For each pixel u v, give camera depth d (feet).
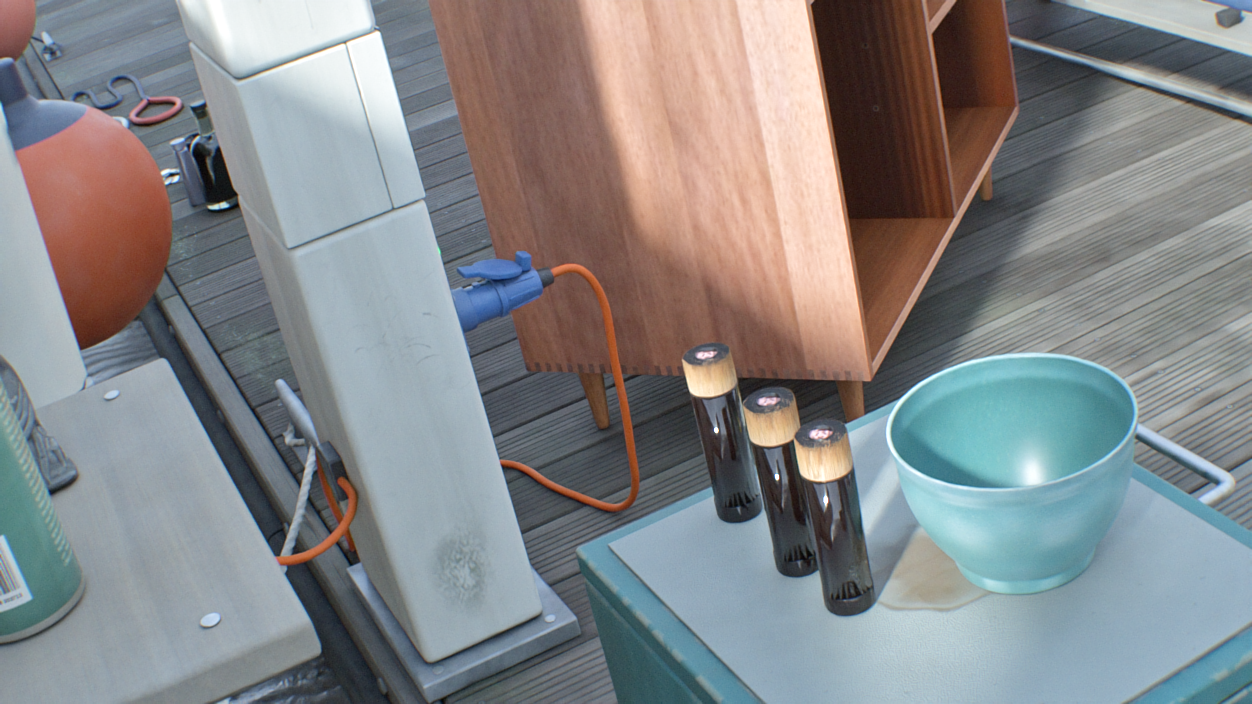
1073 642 3.207
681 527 3.895
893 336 7.631
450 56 7.398
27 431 2.766
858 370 7.344
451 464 6.490
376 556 6.863
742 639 3.463
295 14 5.618
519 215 7.690
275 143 5.744
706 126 7.039
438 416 6.394
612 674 4.075
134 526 2.601
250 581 2.380
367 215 5.990
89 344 6.818
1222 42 9.269
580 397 8.817
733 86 6.887
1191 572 3.309
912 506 3.362
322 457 6.719
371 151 5.915
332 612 7.856
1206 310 8.194
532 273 6.606
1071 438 3.563
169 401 2.998
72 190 6.410
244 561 2.435
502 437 8.607
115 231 6.530
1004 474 3.631
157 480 2.727
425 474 6.453
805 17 6.589
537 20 7.115
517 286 6.567
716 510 3.884
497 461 6.589
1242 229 8.892
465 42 7.327
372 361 6.193
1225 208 9.172
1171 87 10.494
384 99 5.870
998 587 3.388
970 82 9.839
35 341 4.712
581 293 7.770
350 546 7.684
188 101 16.168
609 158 7.326
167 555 2.497
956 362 8.283
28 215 4.696
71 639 2.334
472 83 7.424
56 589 2.366
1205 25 9.484
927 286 9.101
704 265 7.404
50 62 19.615
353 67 5.786
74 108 6.689
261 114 5.685
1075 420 3.547
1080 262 8.963
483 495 6.601
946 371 3.571
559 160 7.441
